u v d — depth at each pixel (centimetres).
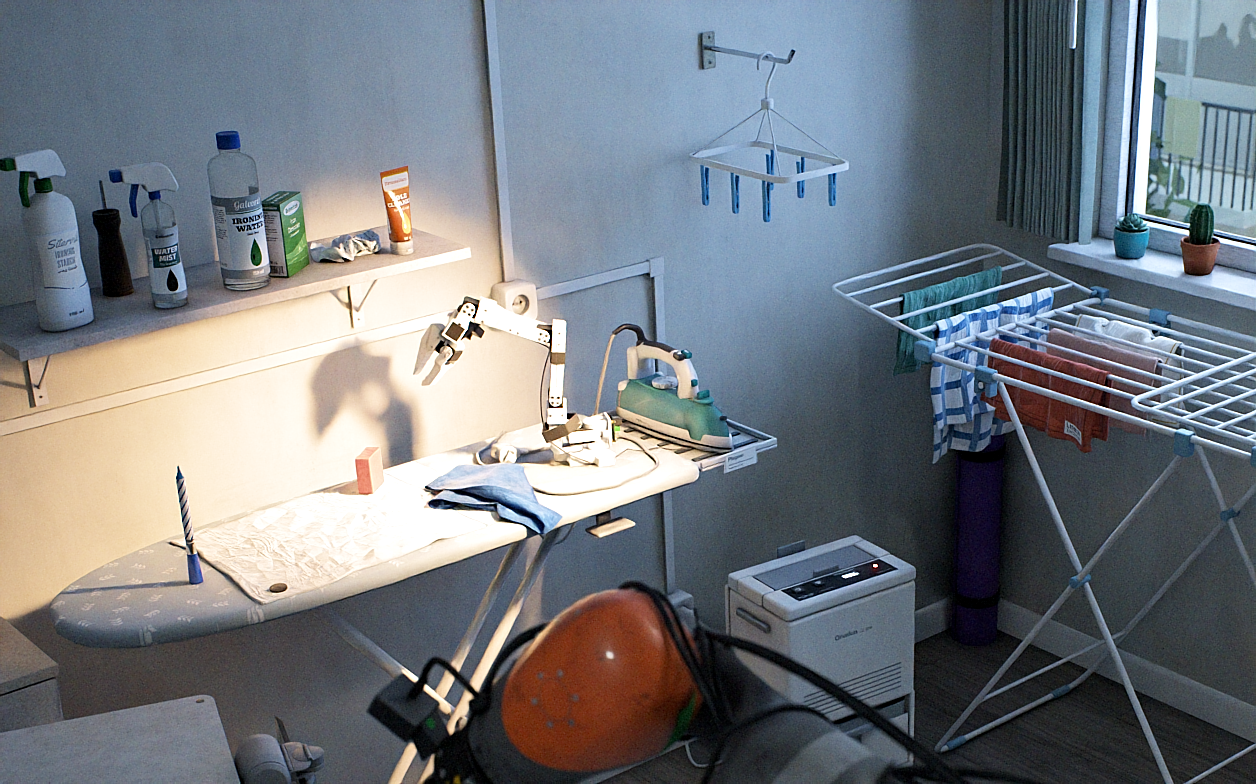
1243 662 426.8
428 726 154.9
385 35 332.5
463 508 326.5
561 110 361.0
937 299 411.8
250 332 333.3
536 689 143.0
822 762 134.0
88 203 307.5
